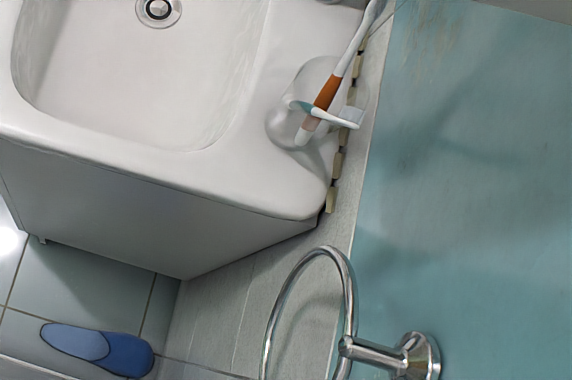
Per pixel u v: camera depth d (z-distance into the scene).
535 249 0.312
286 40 0.659
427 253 0.411
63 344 1.363
